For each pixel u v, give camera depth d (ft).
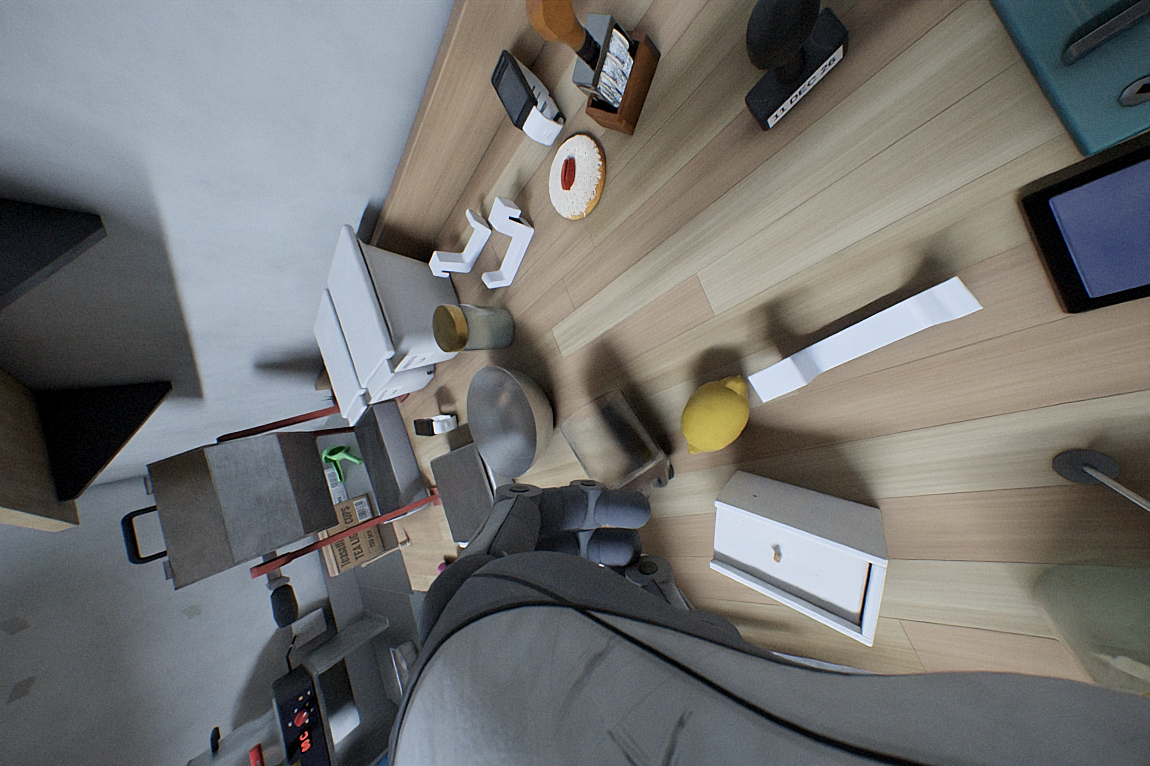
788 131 0.741
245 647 3.796
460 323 1.266
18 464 1.572
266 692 3.794
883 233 0.671
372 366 1.439
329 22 0.948
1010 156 0.568
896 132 0.641
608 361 1.163
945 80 0.598
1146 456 0.540
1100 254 0.514
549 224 1.234
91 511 3.474
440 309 1.301
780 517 0.708
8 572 3.135
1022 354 0.591
